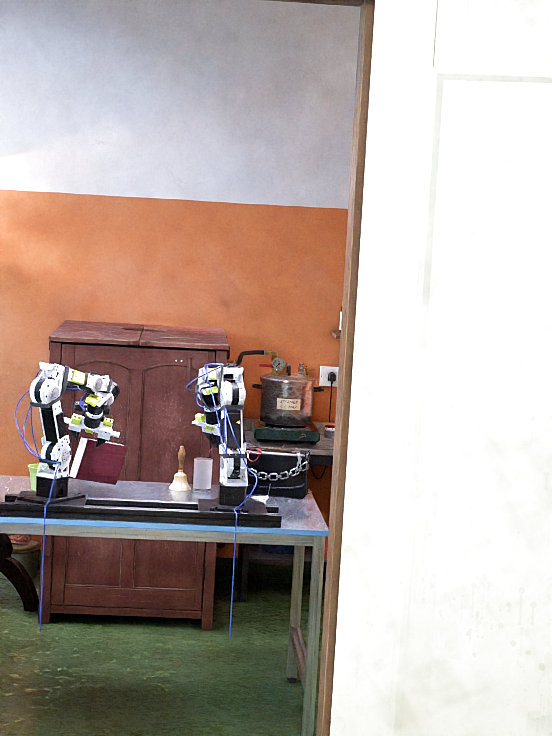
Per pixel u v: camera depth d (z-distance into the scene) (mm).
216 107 7453
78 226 7470
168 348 6623
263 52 7440
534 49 1817
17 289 7482
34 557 7379
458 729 1909
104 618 6775
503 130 1837
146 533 5192
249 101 7459
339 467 1999
